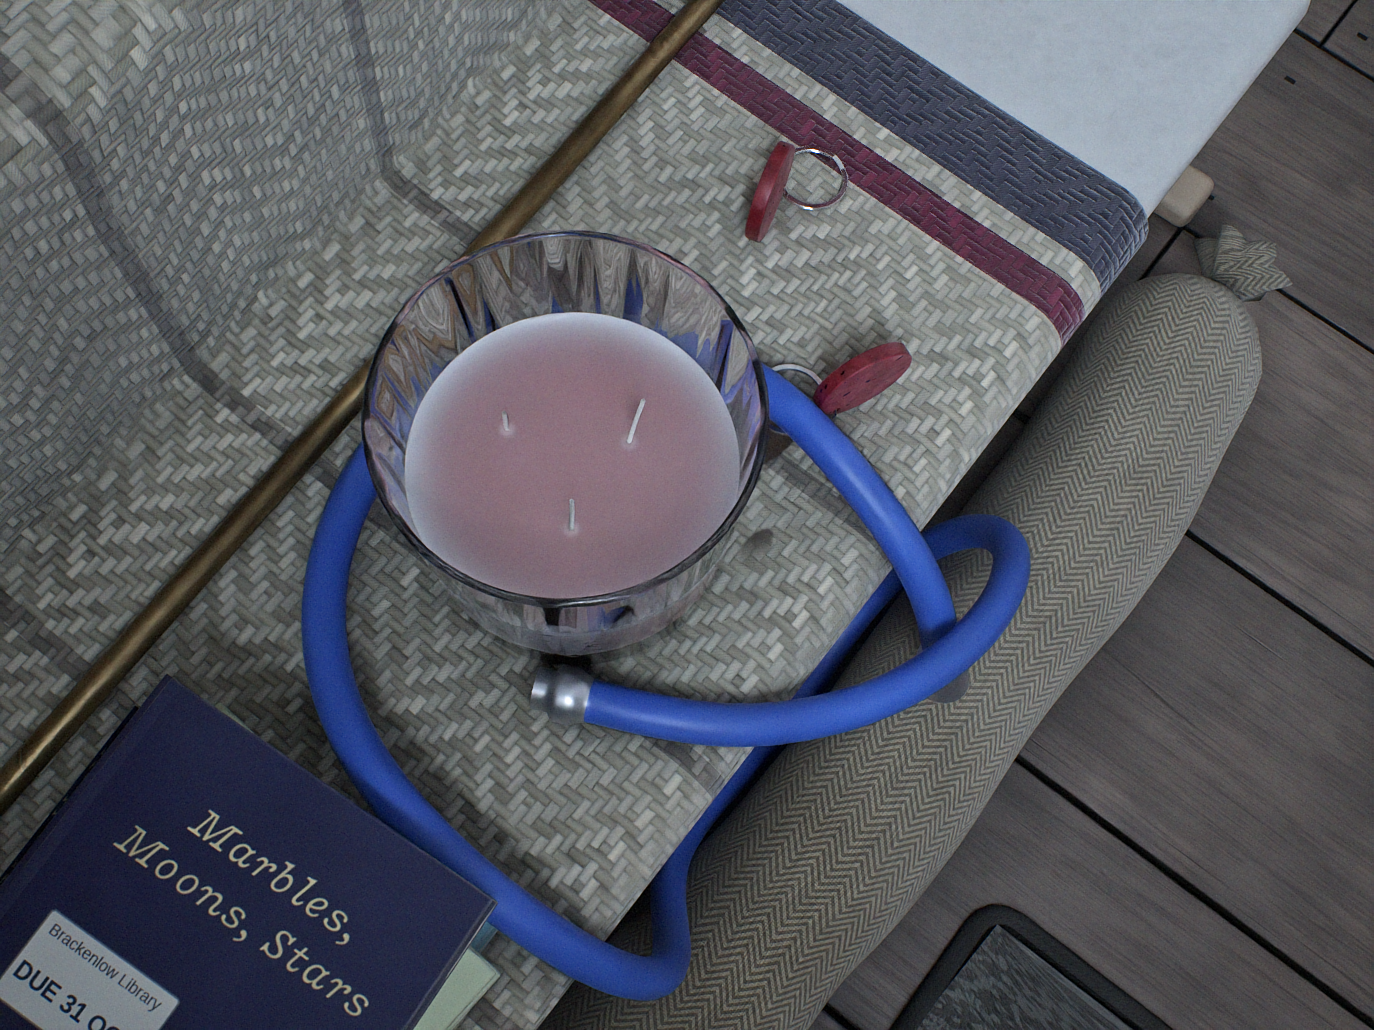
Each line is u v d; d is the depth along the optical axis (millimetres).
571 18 633
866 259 602
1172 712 756
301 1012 450
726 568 559
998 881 728
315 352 582
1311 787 746
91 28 393
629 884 527
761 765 726
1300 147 865
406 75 561
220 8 419
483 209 604
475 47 595
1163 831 737
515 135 615
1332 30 899
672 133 618
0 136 386
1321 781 747
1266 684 762
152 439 568
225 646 544
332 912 460
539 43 629
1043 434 731
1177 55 642
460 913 461
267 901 460
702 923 639
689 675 545
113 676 530
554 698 521
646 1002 624
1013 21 645
